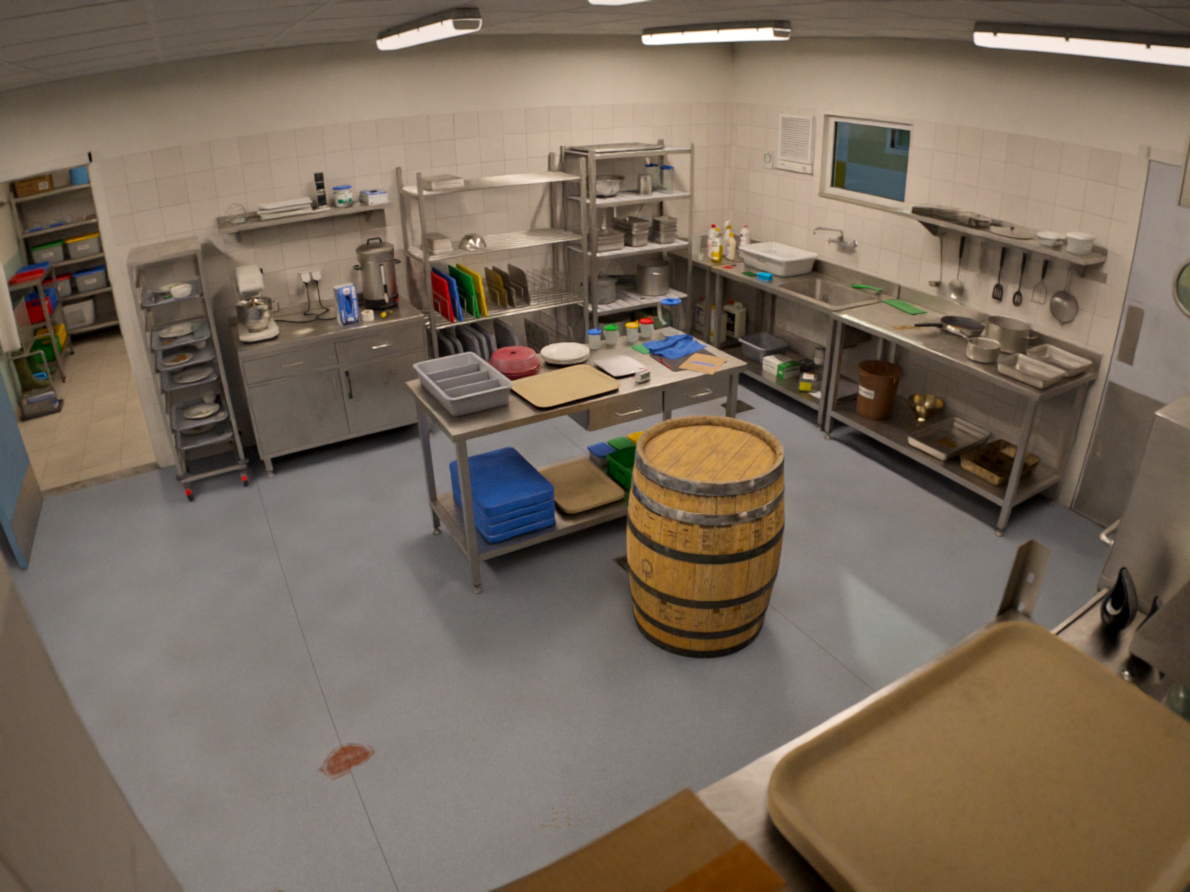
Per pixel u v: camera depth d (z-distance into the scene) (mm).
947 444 4434
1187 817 596
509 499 3591
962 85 4042
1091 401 3843
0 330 5455
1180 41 2056
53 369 6223
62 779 314
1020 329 4096
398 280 5190
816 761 721
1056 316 3856
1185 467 1818
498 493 3643
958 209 4341
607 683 3086
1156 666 834
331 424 4744
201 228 4403
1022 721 743
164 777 2584
